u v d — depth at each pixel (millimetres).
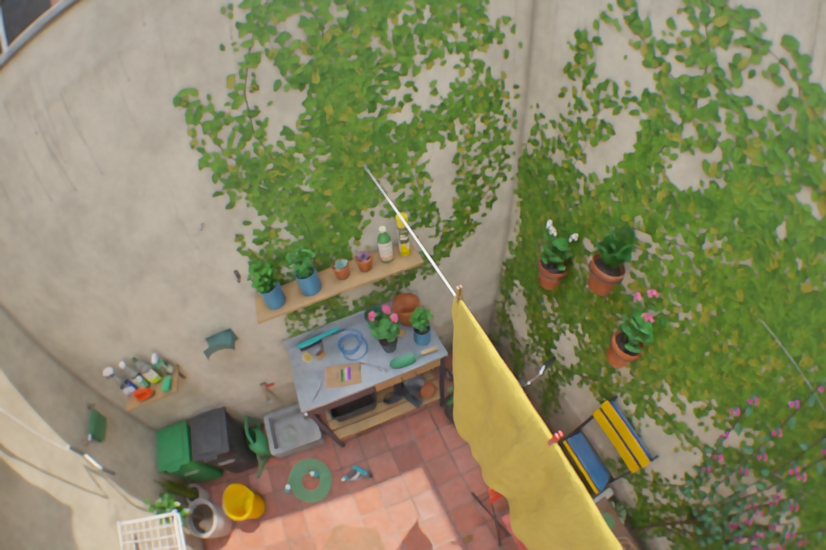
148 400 1363
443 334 2544
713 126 586
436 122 1254
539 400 2344
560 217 1456
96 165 670
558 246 1373
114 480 1140
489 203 1733
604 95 911
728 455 815
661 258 988
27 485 477
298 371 1771
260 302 1456
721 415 845
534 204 1604
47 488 600
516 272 2048
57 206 636
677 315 985
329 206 1341
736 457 775
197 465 1752
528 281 1948
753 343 679
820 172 318
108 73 488
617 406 1483
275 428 2308
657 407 1199
